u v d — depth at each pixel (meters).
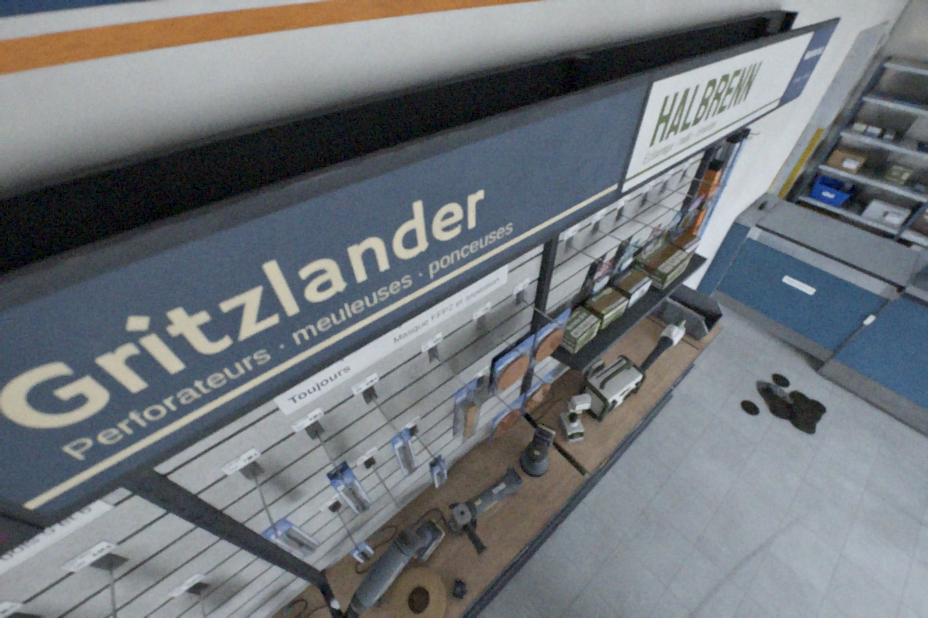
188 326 0.349
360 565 1.290
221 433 0.654
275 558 0.958
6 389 0.278
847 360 2.703
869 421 2.608
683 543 2.090
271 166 0.477
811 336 2.839
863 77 3.439
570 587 1.950
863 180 3.501
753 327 3.264
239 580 0.948
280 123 0.460
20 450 0.306
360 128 0.528
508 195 0.561
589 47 0.793
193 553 0.774
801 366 2.960
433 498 1.450
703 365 2.976
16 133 0.339
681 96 0.757
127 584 0.694
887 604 1.859
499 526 1.379
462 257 0.569
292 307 0.416
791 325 2.918
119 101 0.376
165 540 0.700
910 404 2.510
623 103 0.631
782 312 2.927
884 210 3.509
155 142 0.413
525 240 0.661
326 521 1.085
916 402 2.479
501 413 1.166
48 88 0.338
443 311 0.896
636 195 1.289
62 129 0.359
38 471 0.325
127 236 0.285
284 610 1.195
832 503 2.224
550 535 2.015
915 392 2.459
